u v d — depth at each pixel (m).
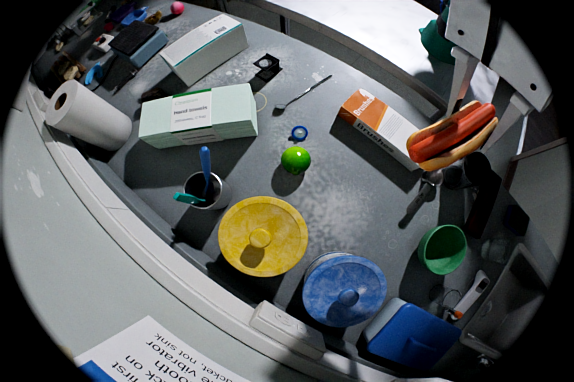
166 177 0.541
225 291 0.371
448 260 0.466
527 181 1.113
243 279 0.506
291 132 0.533
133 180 0.543
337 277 0.387
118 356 0.131
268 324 0.303
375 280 0.384
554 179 0.826
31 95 0.380
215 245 0.517
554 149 0.896
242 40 0.543
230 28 0.486
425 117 0.546
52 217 0.225
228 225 0.403
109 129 0.475
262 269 0.392
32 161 0.265
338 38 0.631
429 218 0.512
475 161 0.414
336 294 0.383
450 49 0.519
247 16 1.640
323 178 0.531
